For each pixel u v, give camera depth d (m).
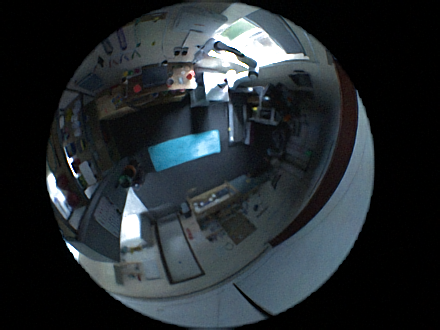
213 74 0.972
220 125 2.263
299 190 2.618
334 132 0.790
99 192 0.537
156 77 0.598
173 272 1.156
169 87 0.783
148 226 2.024
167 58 0.555
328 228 0.206
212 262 1.397
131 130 1.342
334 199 0.324
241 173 3.527
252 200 2.906
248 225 2.132
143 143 1.570
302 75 0.465
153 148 1.712
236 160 3.077
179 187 2.413
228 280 0.957
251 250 1.522
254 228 2.014
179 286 0.800
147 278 0.771
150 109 1.376
